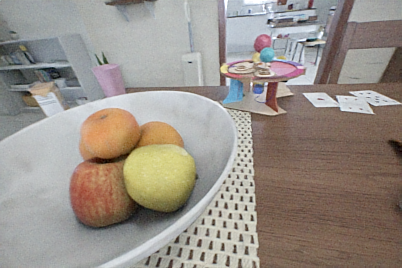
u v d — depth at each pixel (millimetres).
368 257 165
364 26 614
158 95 315
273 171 262
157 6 1739
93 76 2249
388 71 1636
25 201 195
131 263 106
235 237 188
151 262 175
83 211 167
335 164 263
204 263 171
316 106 417
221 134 229
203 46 1874
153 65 2104
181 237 192
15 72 2430
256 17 4620
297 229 190
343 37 640
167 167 151
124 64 2166
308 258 168
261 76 369
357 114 373
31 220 179
